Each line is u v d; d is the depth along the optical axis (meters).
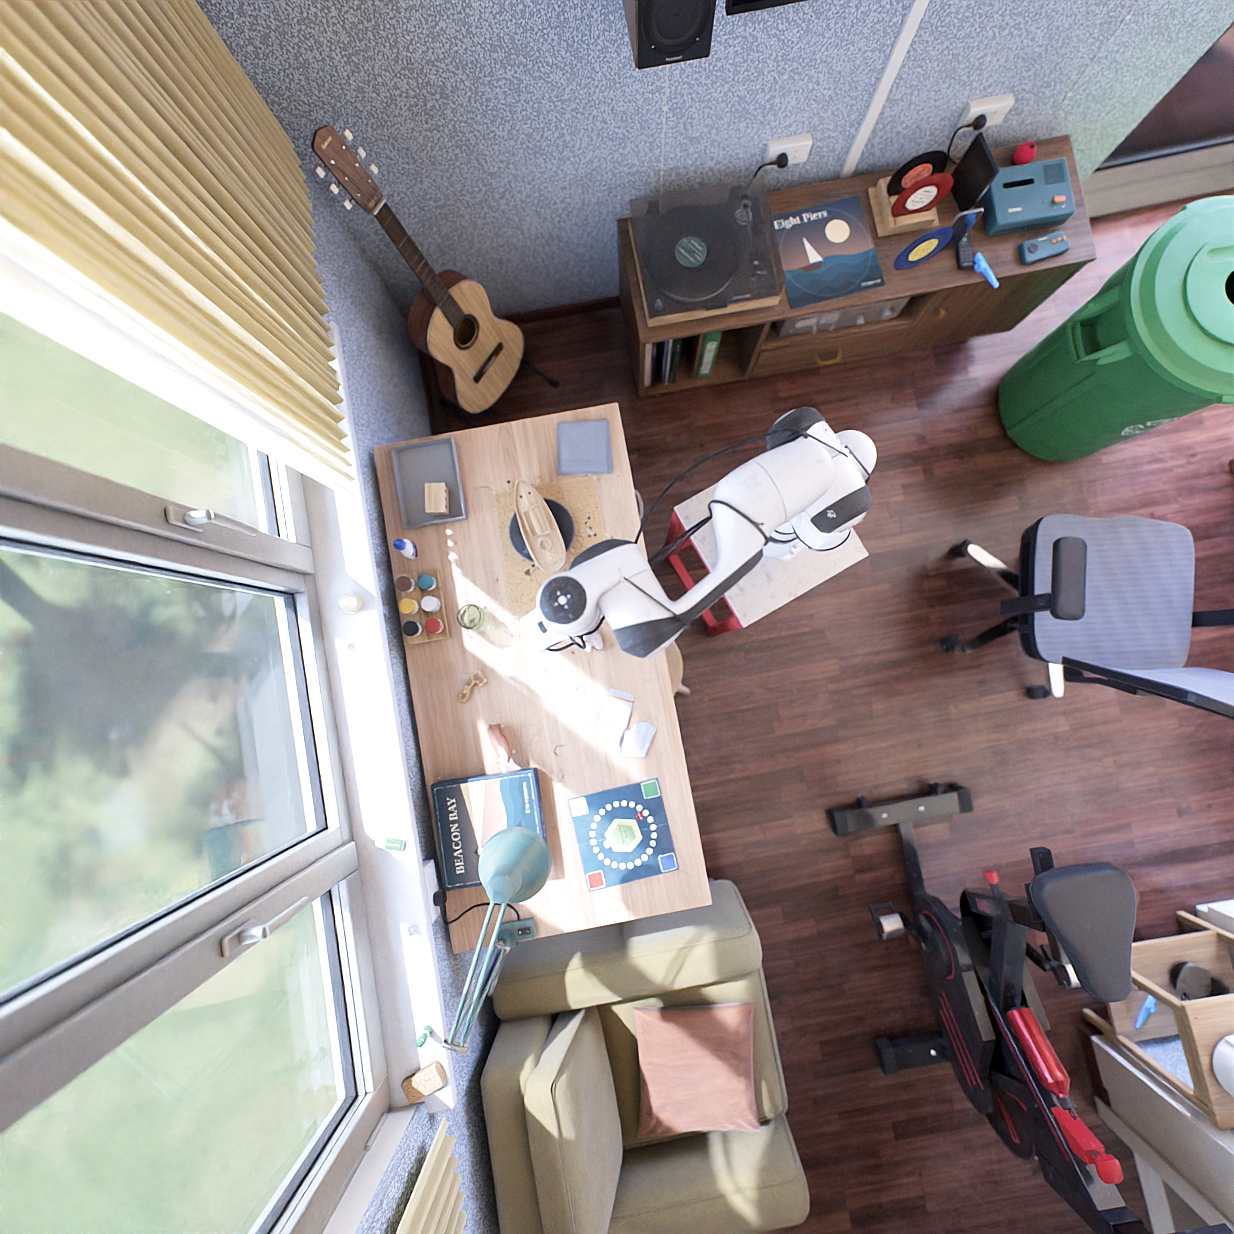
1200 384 1.724
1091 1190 1.499
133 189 0.861
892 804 2.270
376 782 1.376
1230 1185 1.736
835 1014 2.274
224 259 1.060
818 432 0.952
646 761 1.606
